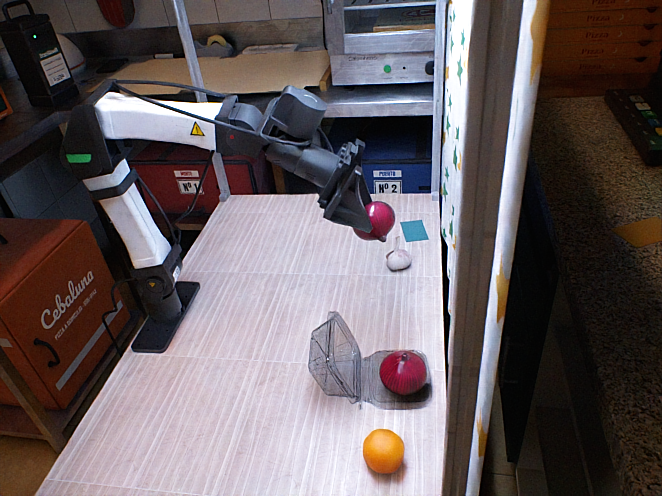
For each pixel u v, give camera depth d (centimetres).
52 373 157.0
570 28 129.6
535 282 104.8
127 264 191.1
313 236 122.2
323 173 78.9
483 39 22.0
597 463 77.6
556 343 98.7
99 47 200.4
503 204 36.1
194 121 75.2
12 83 183.7
